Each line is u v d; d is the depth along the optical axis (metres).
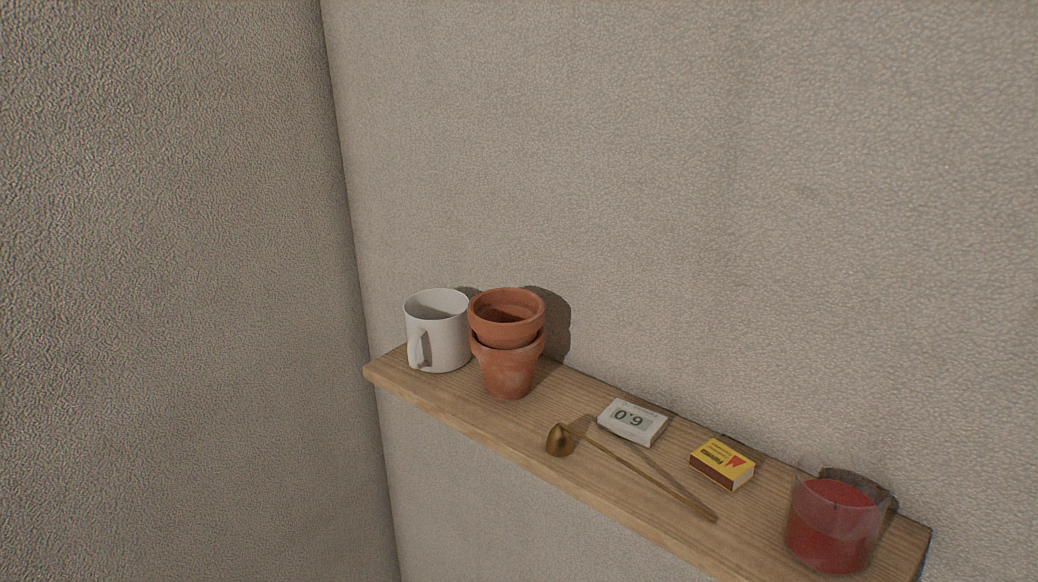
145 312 0.945
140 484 1.016
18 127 0.779
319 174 1.084
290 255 1.089
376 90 0.991
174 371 1.002
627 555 1.023
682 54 0.684
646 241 0.794
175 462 1.047
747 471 0.754
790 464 0.784
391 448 1.355
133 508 1.019
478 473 1.194
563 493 1.065
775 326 0.731
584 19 0.738
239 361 1.077
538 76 0.804
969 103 0.552
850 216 0.641
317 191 1.091
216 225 0.984
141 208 0.901
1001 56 0.528
